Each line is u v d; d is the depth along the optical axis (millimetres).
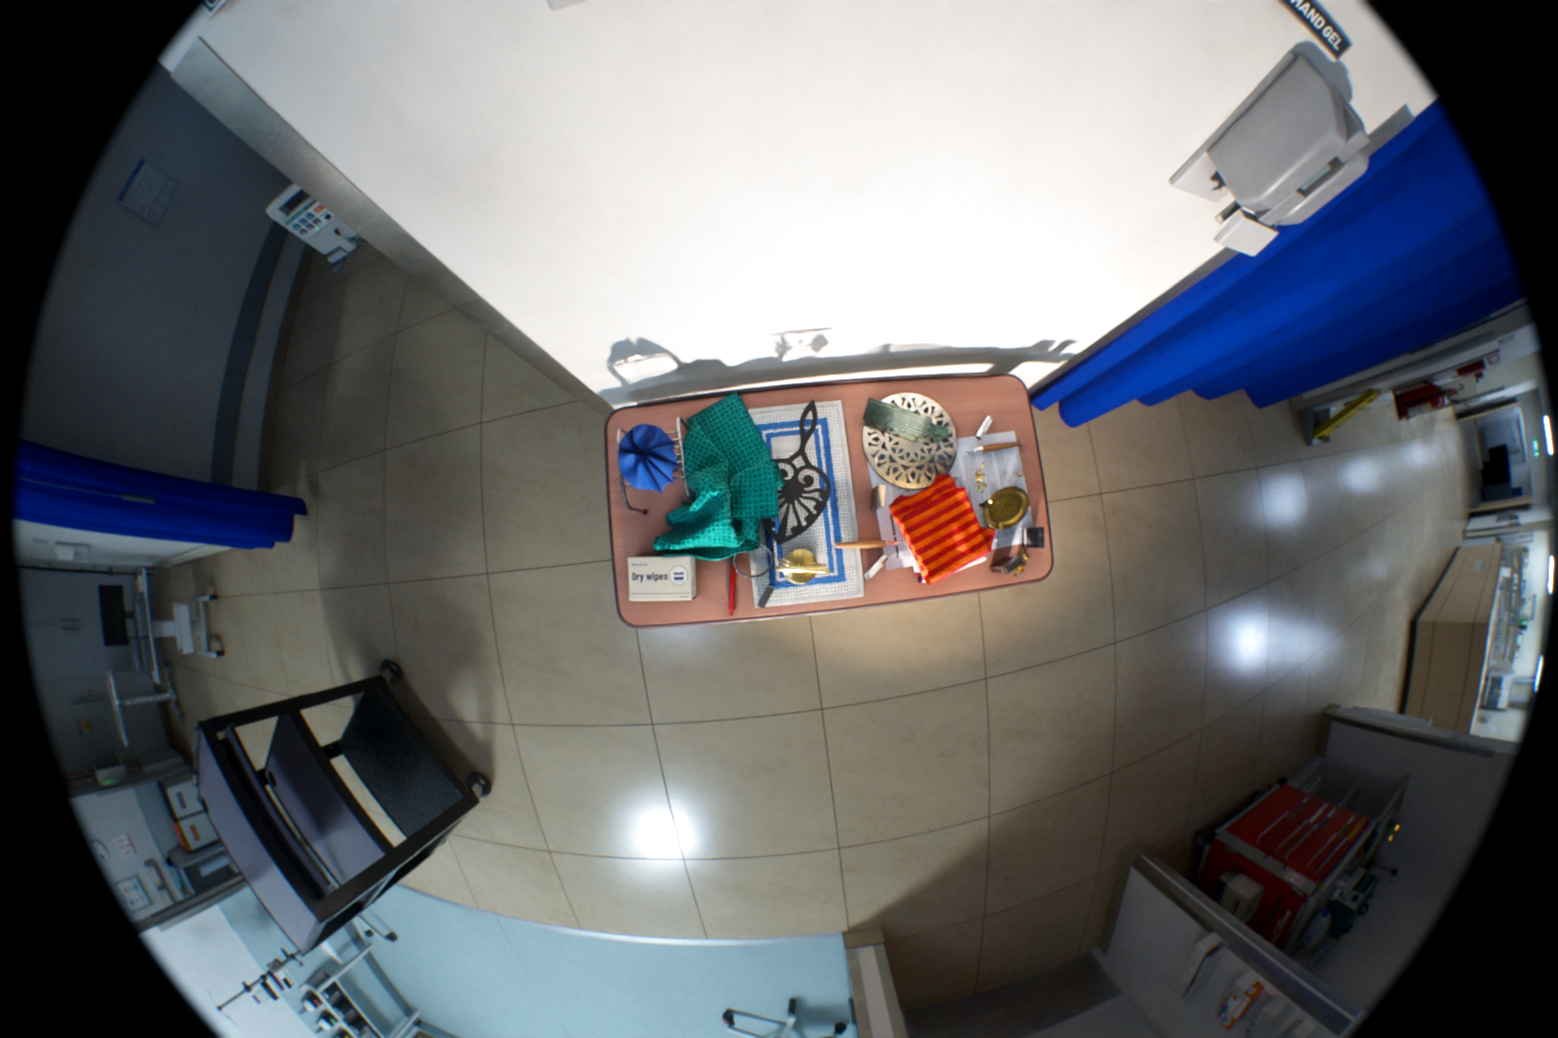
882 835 1457
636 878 1439
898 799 1470
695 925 1418
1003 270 544
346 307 1668
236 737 555
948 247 492
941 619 1527
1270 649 1487
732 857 1451
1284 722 1444
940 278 566
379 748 1290
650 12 170
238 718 616
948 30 195
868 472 803
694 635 1527
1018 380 818
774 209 406
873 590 786
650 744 1493
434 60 144
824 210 415
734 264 497
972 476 801
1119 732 1477
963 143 316
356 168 195
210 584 1535
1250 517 1547
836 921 1419
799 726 1499
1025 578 786
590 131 264
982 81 240
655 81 231
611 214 371
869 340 761
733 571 781
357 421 1607
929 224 445
